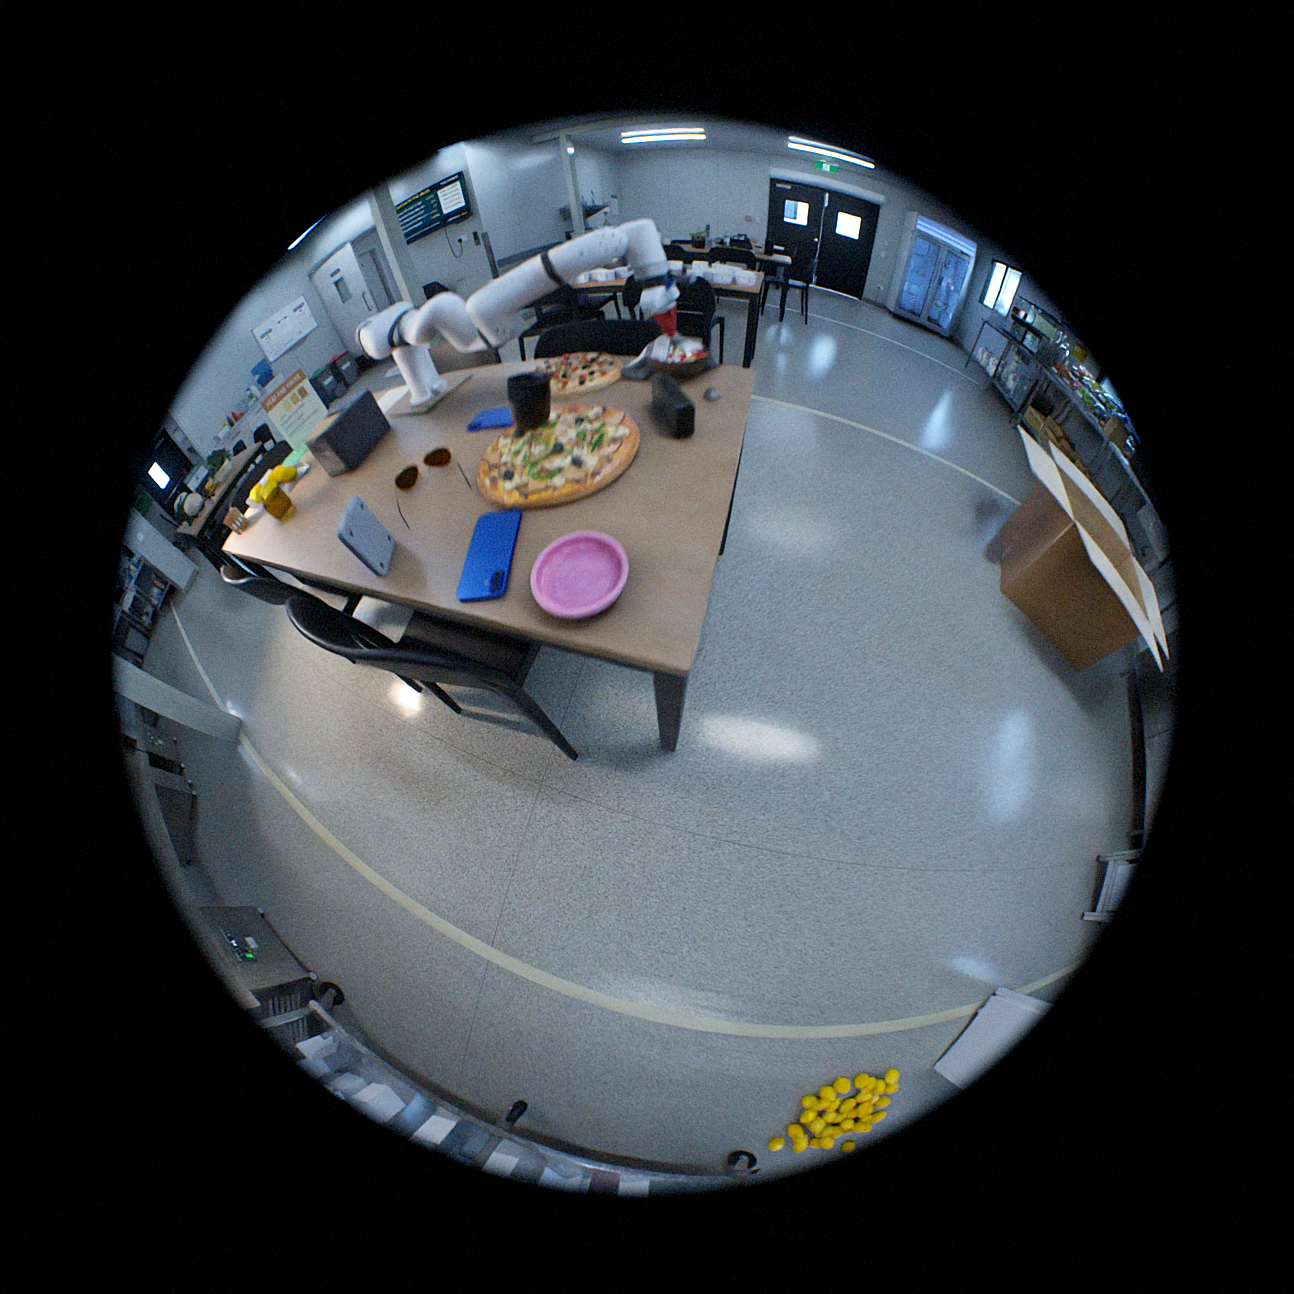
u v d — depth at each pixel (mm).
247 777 1063
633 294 1284
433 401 734
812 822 964
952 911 756
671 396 522
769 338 2337
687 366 610
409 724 1157
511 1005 757
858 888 860
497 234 1814
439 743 1126
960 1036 471
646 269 442
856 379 2032
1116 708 875
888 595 1252
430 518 539
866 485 1505
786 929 837
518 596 457
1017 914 662
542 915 897
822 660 1166
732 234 3341
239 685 1289
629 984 797
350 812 1022
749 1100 546
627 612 437
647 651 416
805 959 786
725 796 1020
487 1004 753
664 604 439
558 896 922
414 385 697
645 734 1109
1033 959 520
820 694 1121
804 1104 472
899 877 851
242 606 1557
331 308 2102
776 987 756
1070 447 1424
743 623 1237
